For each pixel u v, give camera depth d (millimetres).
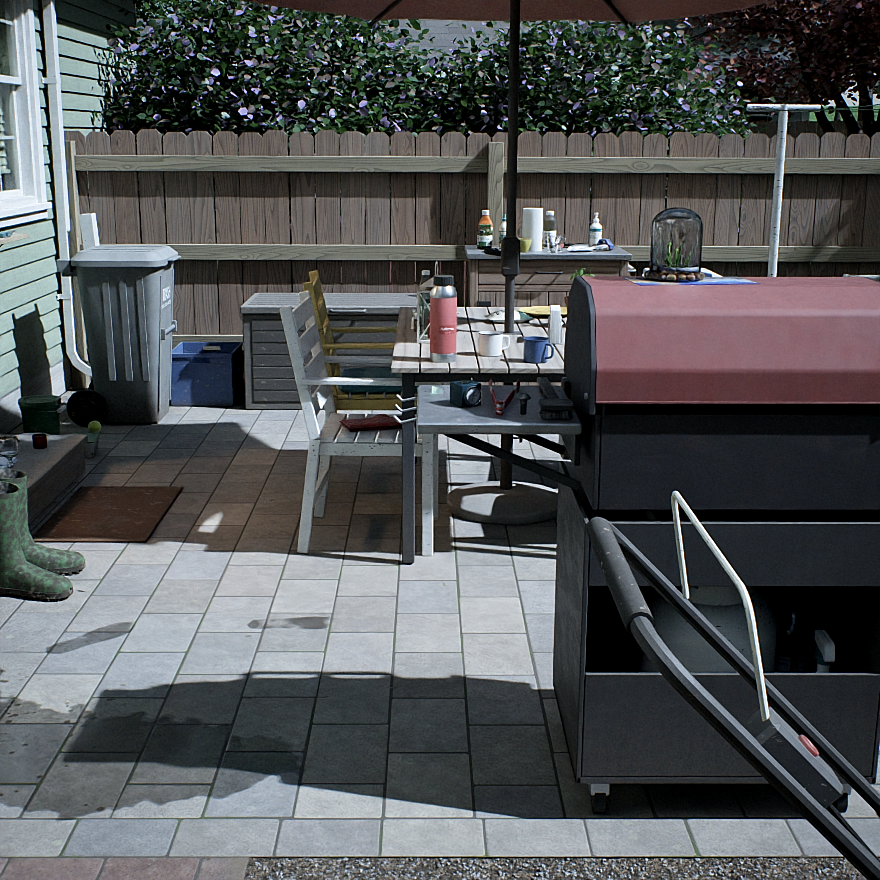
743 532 2535
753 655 1222
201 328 7328
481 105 7874
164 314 6369
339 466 5606
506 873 2519
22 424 6389
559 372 4110
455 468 5581
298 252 7185
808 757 1221
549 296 6657
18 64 6462
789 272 7273
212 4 8145
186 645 3636
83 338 7247
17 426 6368
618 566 1382
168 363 6559
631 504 2545
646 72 8259
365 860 2567
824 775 1225
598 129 9309
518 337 4724
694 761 2660
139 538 4568
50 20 6686
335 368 5202
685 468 2527
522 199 7160
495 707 3250
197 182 7123
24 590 3983
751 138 7086
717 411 2578
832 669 2929
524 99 8574
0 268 6086
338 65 8117
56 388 7035
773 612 3115
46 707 3239
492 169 7029
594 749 2651
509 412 2626
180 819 2714
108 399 6337
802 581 2562
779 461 2525
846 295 2527
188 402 6818
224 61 8129
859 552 2548
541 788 2847
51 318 6934
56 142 6841
